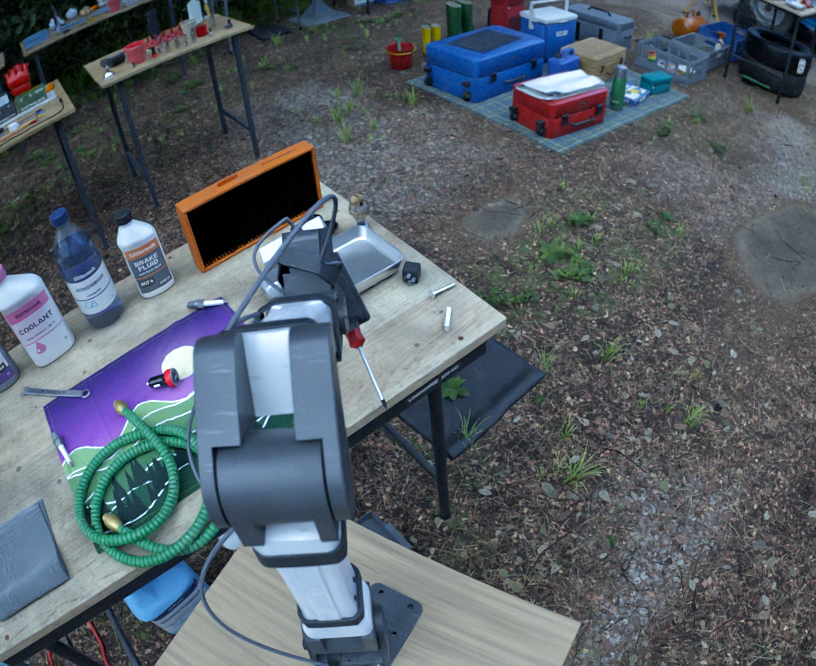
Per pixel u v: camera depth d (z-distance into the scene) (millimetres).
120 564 672
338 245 1088
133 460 788
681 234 2438
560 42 3769
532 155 2889
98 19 3205
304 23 4708
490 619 632
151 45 2397
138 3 3339
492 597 652
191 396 872
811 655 1171
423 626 629
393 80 3607
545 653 598
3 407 852
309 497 329
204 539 698
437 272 1053
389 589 653
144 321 991
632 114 3264
